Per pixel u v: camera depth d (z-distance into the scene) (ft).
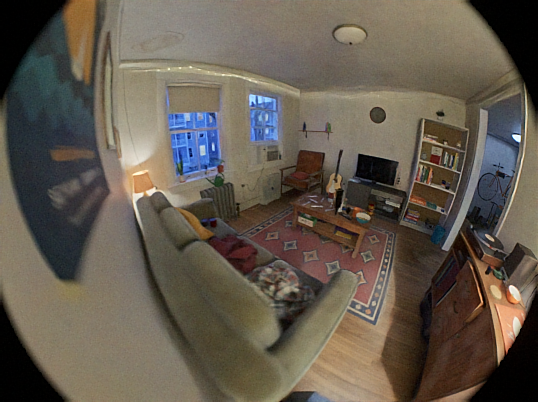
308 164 10.261
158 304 1.372
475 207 5.515
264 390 0.596
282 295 2.454
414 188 6.458
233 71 5.760
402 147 6.428
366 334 2.596
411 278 3.775
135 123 3.905
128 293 0.699
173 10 1.508
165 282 1.387
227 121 6.562
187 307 1.157
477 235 1.497
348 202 8.677
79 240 0.364
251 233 6.869
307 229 6.837
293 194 11.012
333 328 1.596
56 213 0.238
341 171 9.607
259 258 3.727
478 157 2.571
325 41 3.281
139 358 0.328
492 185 4.293
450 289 1.824
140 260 1.707
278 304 2.416
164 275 1.459
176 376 0.473
